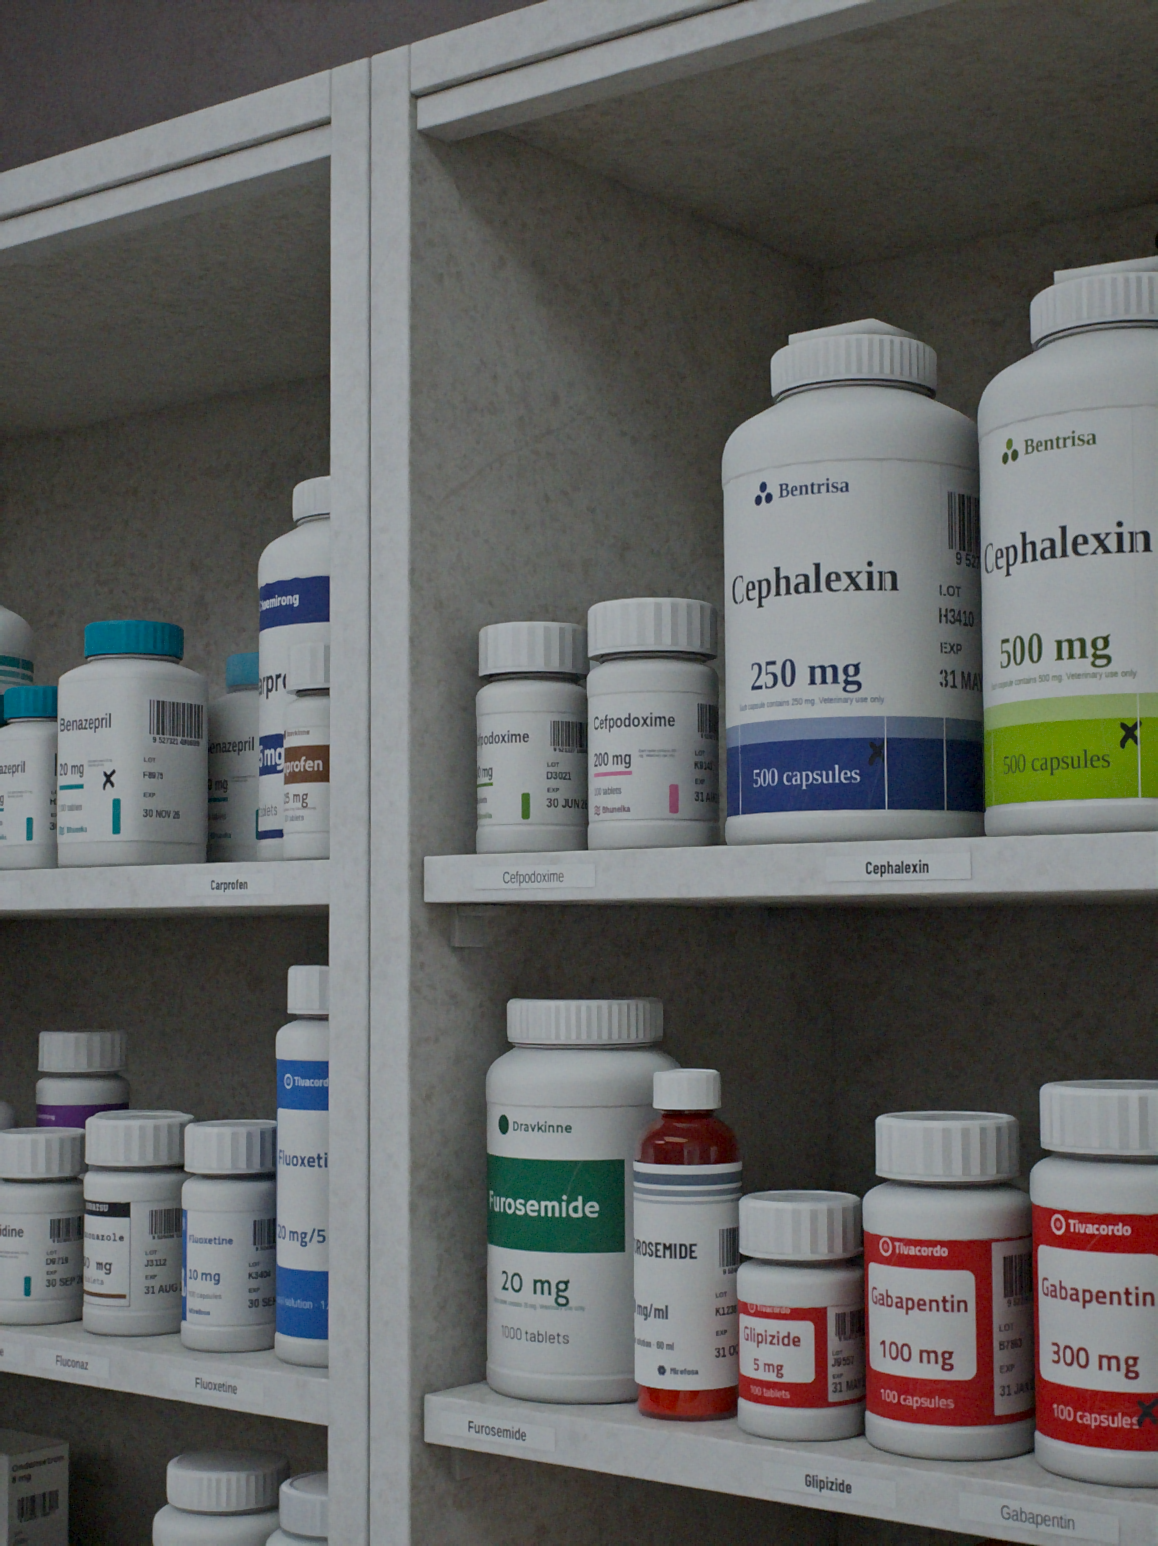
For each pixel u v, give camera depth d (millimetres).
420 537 847
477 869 822
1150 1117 688
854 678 751
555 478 913
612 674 805
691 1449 755
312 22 1309
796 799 755
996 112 876
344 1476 838
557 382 917
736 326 1023
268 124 897
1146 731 692
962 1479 696
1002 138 904
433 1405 822
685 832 799
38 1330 965
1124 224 993
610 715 805
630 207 962
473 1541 846
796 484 761
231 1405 883
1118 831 693
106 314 1151
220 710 1016
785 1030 1029
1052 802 703
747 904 914
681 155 922
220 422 1326
